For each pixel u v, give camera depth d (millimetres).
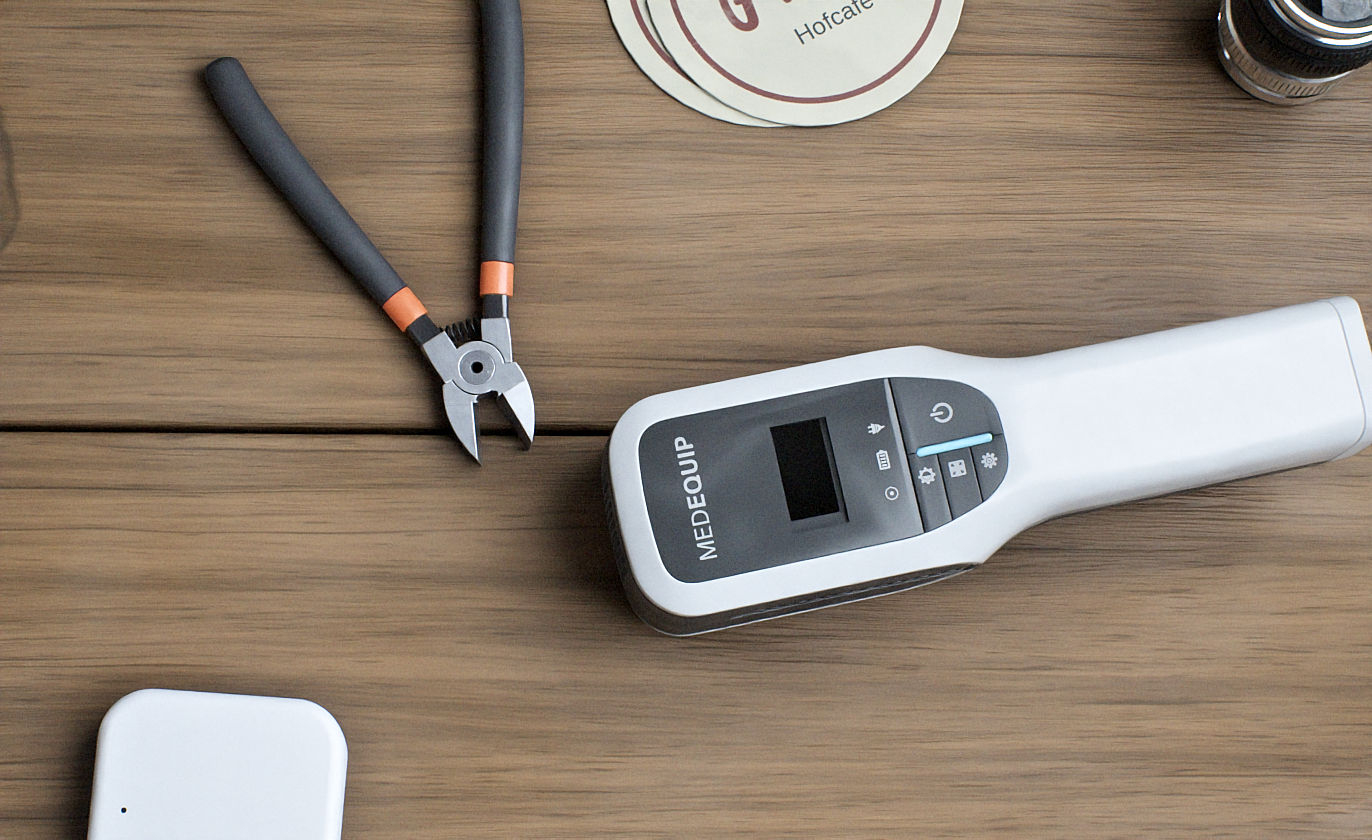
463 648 900
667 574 851
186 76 930
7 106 925
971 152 941
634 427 860
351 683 896
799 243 931
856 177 937
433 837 889
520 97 926
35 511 901
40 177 921
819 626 908
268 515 905
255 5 936
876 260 932
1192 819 904
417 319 911
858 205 935
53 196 920
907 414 864
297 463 908
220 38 933
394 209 926
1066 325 931
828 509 859
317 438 911
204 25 934
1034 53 948
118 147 924
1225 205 942
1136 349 871
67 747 888
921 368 868
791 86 938
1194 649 914
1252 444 868
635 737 898
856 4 945
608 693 900
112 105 927
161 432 918
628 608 906
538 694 899
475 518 908
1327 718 912
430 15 939
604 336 922
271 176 918
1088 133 944
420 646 900
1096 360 869
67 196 920
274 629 898
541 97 936
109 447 906
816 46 941
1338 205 944
